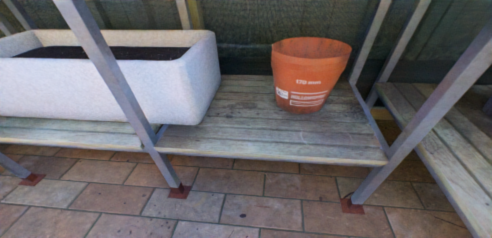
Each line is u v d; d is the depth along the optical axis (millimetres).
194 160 848
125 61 451
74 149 915
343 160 471
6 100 574
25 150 917
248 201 699
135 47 675
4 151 915
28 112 602
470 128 535
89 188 754
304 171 790
